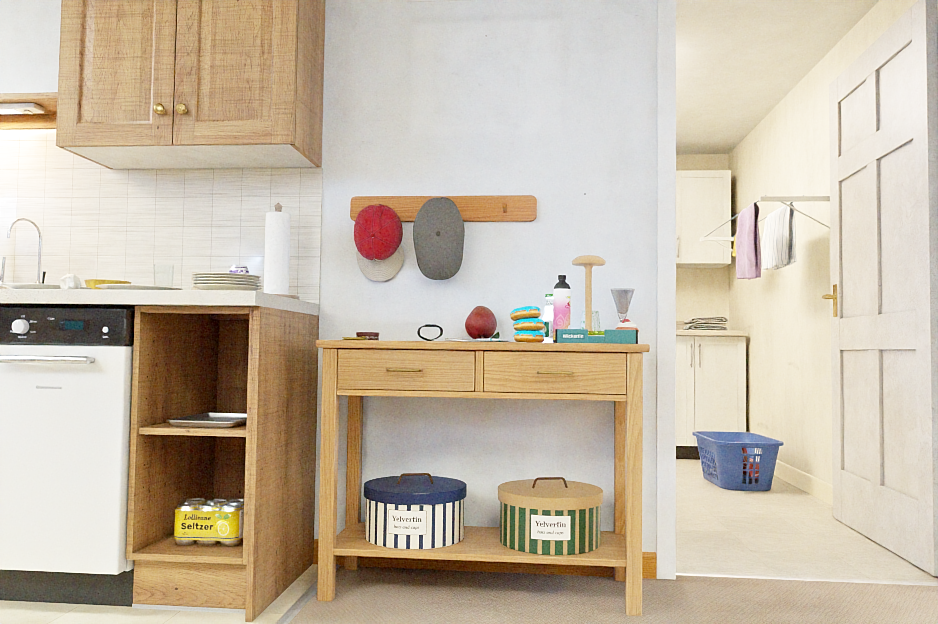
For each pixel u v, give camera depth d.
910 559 2.744
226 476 2.679
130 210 2.772
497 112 2.670
